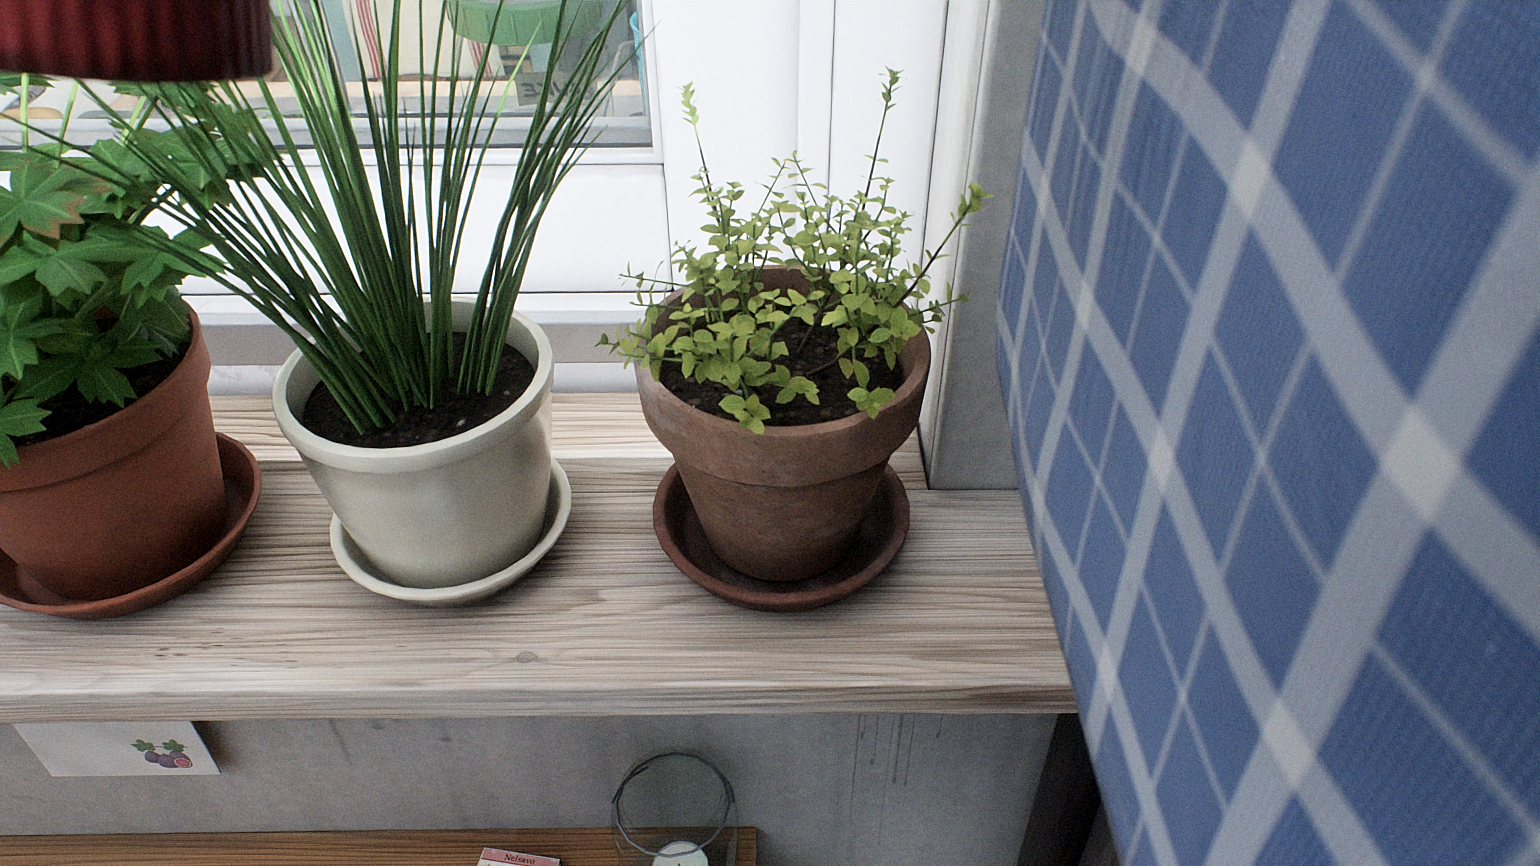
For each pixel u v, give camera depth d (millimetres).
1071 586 229
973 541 504
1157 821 184
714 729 684
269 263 392
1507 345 91
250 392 611
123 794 727
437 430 434
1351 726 126
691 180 550
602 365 600
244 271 361
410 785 722
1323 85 123
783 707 453
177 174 362
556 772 714
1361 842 128
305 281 376
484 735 686
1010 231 289
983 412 502
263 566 495
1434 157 101
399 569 459
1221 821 160
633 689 445
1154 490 181
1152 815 186
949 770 714
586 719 676
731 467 405
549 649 458
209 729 680
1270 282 136
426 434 433
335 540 479
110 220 382
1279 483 133
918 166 524
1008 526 512
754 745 695
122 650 459
